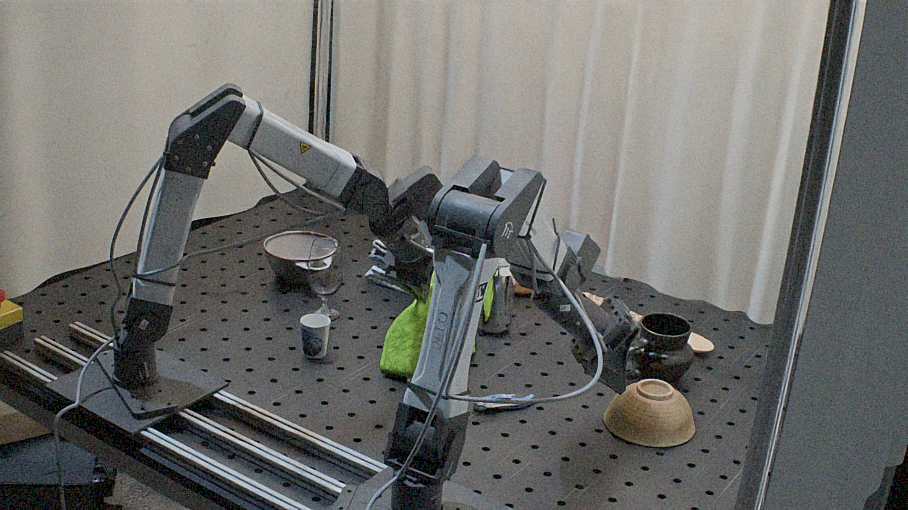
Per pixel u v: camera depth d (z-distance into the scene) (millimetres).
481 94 2361
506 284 1986
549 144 2305
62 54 1967
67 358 1781
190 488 1552
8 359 1753
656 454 1697
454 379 1400
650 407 1722
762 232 2114
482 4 2305
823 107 942
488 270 1387
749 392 1893
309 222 1641
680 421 1725
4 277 1974
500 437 1712
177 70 2227
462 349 1366
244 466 1585
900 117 1057
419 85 2438
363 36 2497
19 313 1847
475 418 1757
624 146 2210
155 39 2140
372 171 1659
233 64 2328
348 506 1458
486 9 2297
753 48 2010
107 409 1637
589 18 2192
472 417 1759
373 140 2563
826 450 1187
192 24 2233
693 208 2159
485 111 2361
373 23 2480
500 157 2366
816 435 1092
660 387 1770
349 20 2496
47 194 2031
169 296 1638
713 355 2009
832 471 1206
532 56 2277
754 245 2140
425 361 1404
